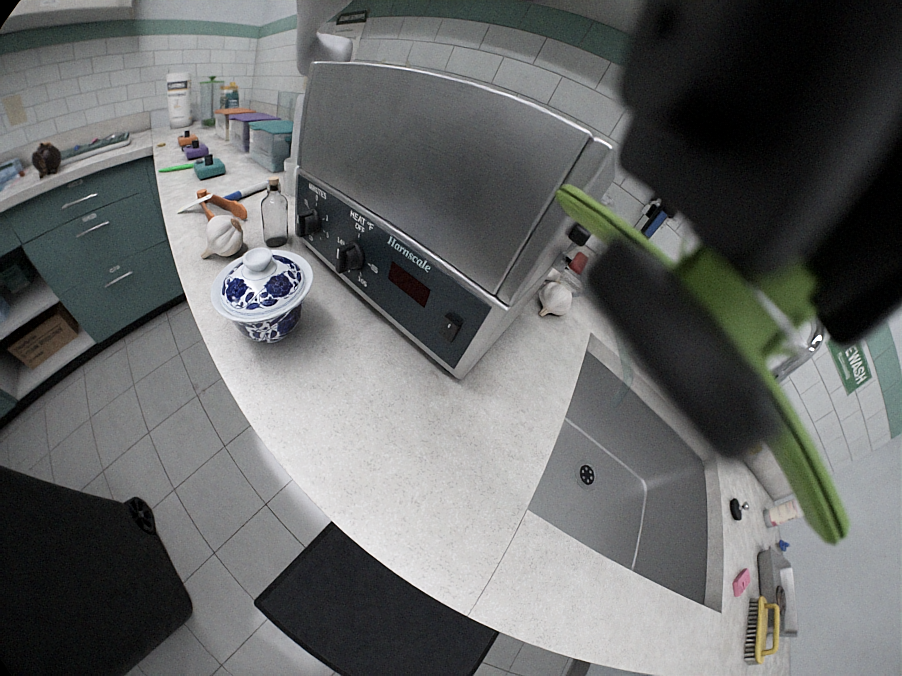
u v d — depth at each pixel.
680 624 0.141
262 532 0.585
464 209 0.162
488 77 0.392
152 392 0.601
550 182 0.124
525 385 0.312
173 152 0.344
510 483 0.222
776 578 0.205
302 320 0.242
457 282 0.196
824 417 0.268
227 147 0.458
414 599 0.645
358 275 0.259
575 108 0.359
